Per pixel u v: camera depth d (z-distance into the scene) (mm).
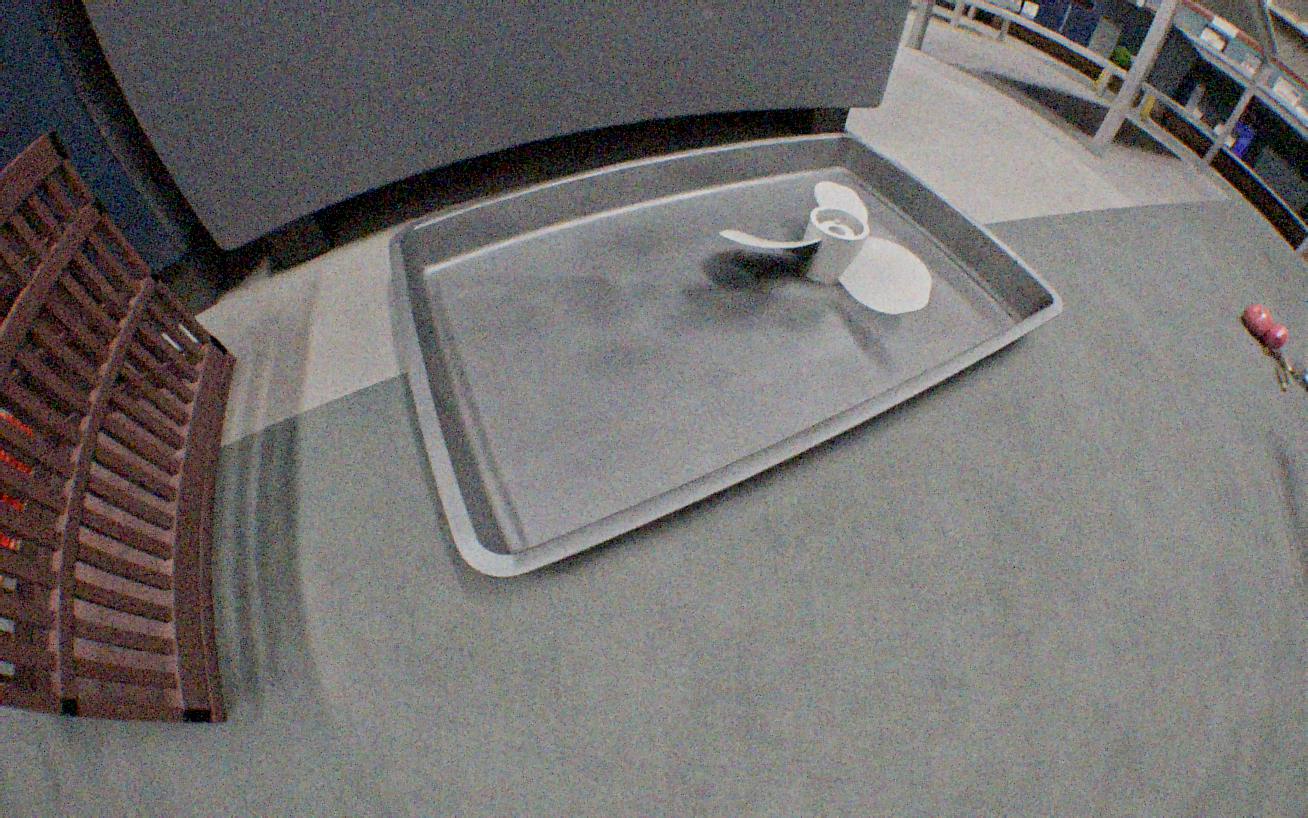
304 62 225
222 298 373
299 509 260
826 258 349
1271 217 1252
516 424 296
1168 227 580
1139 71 489
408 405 306
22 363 96
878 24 370
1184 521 258
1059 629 225
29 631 140
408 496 270
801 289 367
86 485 136
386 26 235
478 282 365
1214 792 115
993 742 190
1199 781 129
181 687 154
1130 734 173
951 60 1026
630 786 189
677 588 248
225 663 197
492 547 225
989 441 300
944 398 319
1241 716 147
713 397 310
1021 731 191
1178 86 821
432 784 180
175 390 239
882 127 587
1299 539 227
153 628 186
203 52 166
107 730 138
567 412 301
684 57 362
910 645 228
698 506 274
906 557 257
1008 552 256
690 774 193
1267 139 1005
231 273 395
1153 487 277
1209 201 837
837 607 242
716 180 437
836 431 246
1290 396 357
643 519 219
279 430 291
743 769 194
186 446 238
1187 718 166
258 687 194
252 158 266
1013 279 355
